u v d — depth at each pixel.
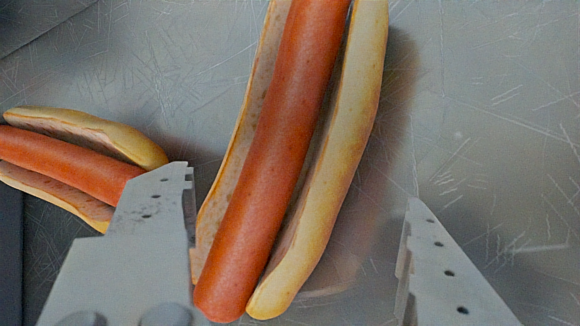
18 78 0.290
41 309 0.245
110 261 0.061
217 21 0.202
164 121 0.213
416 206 0.103
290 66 0.135
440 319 0.067
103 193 0.168
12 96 0.291
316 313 0.158
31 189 0.212
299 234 0.130
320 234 0.133
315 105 0.139
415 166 0.146
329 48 0.136
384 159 0.152
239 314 0.138
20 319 0.249
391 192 0.149
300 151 0.140
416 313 0.068
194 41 0.209
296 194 0.164
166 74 0.216
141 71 0.226
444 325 0.065
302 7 0.133
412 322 0.071
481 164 0.136
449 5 0.147
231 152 0.150
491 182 0.134
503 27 0.138
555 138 0.126
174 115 0.209
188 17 0.213
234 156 0.151
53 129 0.221
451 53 0.145
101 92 0.242
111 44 0.242
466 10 0.144
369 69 0.131
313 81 0.136
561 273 0.122
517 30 0.135
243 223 0.135
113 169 0.169
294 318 0.163
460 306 0.070
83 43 0.256
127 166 0.170
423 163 0.145
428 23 0.150
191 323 0.052
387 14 0.134
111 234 0.083
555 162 0.126
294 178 0.141
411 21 0.153
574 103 0.125
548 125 0.128
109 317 0.051
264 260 0.140
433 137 0.144
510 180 0.131
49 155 0.199
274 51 0.150
